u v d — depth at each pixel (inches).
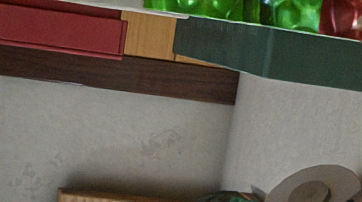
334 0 7.65
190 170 51.73
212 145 51.87
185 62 50.42
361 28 7.54
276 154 43.76
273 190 3.33
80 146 49.98
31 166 49.43
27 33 22.22
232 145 50.93
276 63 22.14
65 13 22.37
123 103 50.29
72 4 22.54
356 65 22.79
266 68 22.11
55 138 49.57
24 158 49.27
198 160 51.77
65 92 49.40
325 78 22.58
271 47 22.05
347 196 3.14
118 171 50.69
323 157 38.10
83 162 50.13
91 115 49.92
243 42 23.67
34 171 49.50
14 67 47.99
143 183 51.14
